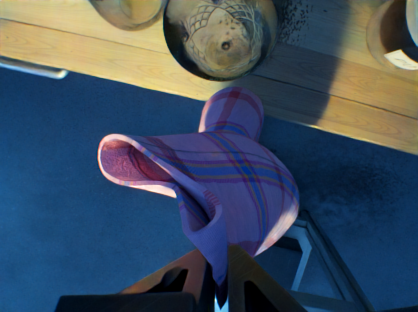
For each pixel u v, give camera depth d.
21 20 0.406
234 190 0.174
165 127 1.168
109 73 0.425
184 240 1.239
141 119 1.159
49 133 1.147
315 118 0.450
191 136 0.206
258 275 0.113
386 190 1.251
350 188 1.241
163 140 0.185
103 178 1.185
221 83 0.436
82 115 1.144
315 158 1.216
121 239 1.225
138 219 1.216
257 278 0.112
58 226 1.204
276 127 1.190
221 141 0.212
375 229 1.274
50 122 1.141
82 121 1.148
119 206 1.205
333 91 0.445
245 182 0.187
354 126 0.454
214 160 0.187
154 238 1.231
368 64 0.442
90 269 1.238
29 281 1.234
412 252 1.300
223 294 0.116
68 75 1.119
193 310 0.076
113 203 1.202
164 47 0.424
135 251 1.236
